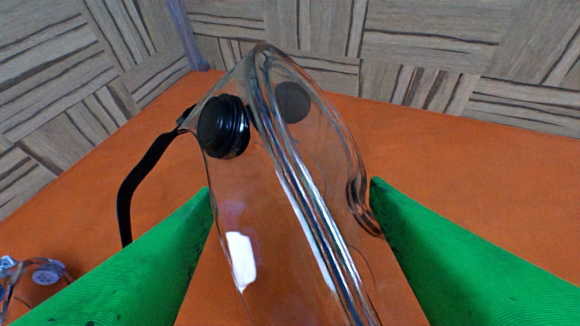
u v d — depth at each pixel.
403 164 0.355
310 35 0.420
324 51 0.429
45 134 0.354
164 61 0.497
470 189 0.322
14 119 0.321
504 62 0.337
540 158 0.347
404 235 0.068
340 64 0.434
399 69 0.399
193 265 0.075
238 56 0.512
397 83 0.416
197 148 0.403
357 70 0.429
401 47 0.376
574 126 0.355
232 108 0.089
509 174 0.333
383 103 0.447
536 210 0.298
